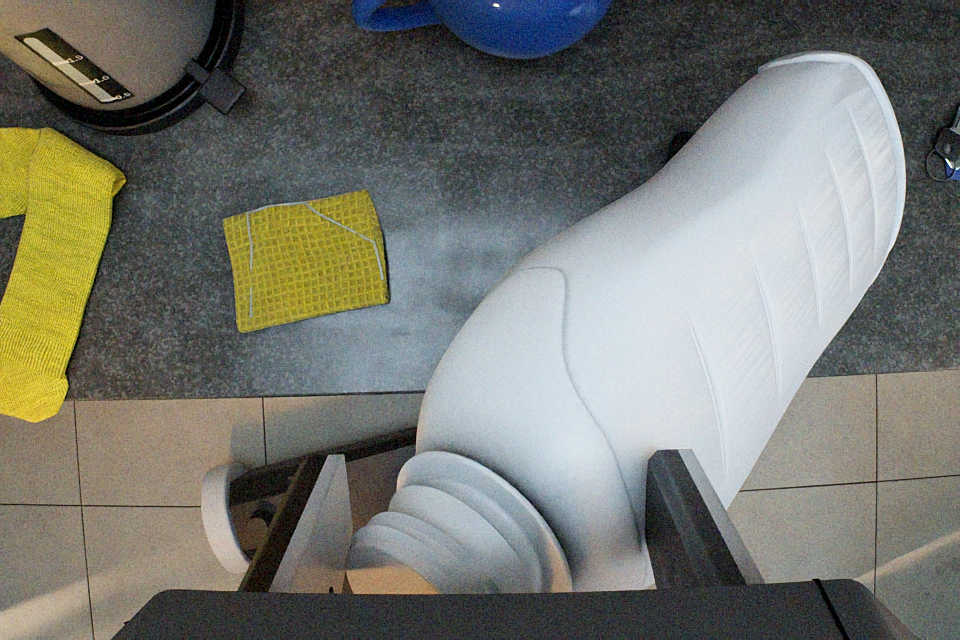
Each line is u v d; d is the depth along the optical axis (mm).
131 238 588
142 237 588
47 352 575
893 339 577
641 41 579
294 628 90
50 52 451
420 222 584
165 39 507
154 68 520
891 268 577
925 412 1468
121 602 1502
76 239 580
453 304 584
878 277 577
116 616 1502
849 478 1472
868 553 1472
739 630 88
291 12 584
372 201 583
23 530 1505
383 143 584
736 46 578
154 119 564
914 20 575
